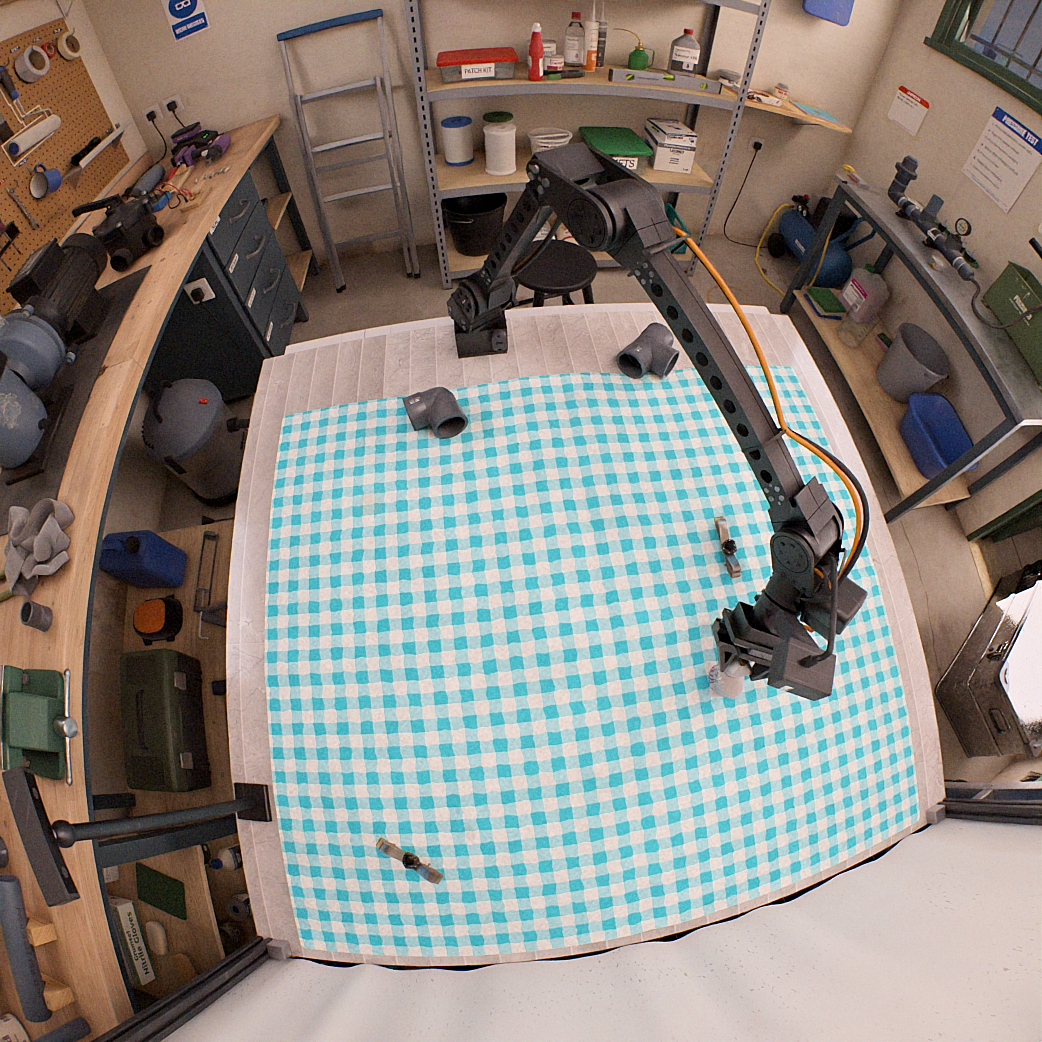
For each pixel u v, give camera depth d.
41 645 0.476
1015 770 1.047
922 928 0.285
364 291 1.994
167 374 1.382
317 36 1.016
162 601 1.184
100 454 0.615
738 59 1.246
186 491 1.586
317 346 0.917
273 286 1.410
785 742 0.616
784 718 0.630
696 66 1.235
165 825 0.362
